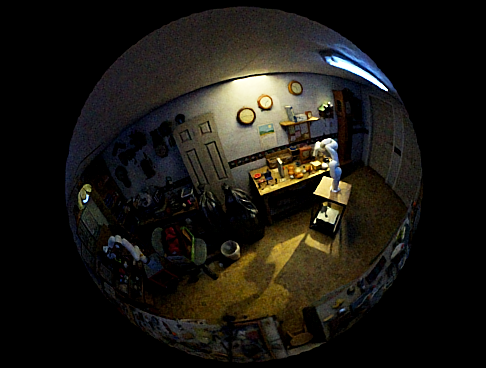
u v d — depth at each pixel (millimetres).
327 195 1503
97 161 1468
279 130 2079
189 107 1617
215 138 1872
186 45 243
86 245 613
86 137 307
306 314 905
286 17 86
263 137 2092
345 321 232
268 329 491
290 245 1901
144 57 168
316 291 1195
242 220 1794
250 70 1147
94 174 1375
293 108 1901
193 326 537
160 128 1558
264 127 2005
